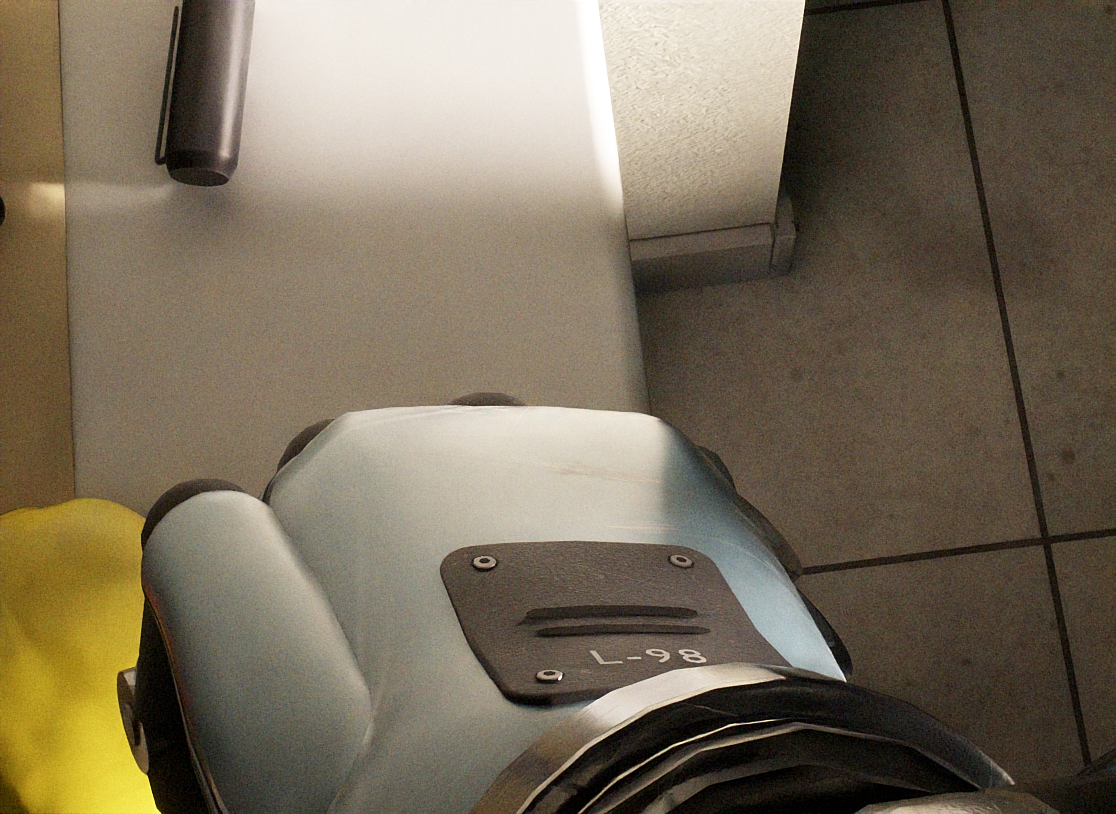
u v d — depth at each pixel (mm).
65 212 621
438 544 304
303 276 613
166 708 354
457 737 262
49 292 613
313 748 275
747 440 1448
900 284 1477
